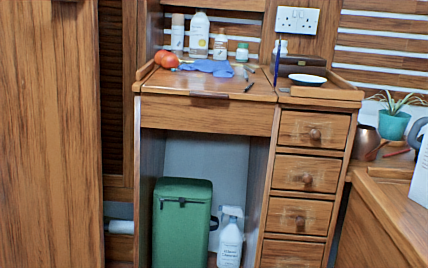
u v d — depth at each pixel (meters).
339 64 1.431
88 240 0.998
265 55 1.417
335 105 0.948
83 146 0.910
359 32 1.381
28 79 0.921
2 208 1.111
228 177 1.556
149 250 1.347
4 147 1.029
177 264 1.320
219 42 1.429
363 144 1.120
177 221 1.262
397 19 1.334
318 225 1.078
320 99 0.946
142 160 1.066
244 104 0.965
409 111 1.424
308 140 0.993
